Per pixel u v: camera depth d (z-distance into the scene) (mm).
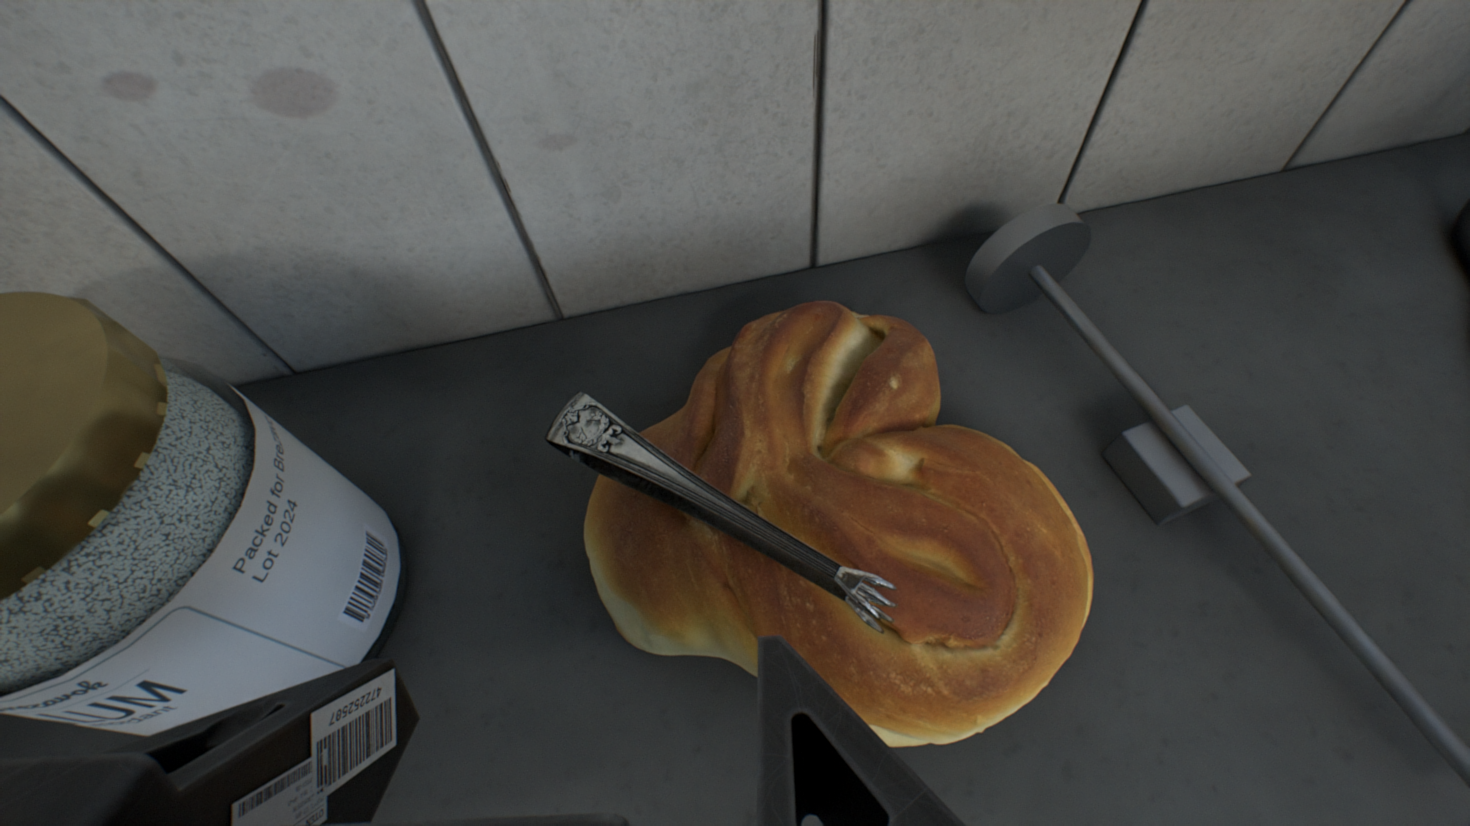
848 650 171
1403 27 267
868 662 170
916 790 87
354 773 107
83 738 210
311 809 97
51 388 132
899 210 289
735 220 274
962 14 223
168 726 171
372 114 208
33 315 144
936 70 238
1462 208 286
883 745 94
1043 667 169
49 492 122
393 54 195
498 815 191
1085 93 260
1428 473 230
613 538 198
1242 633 205
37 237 217
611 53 208
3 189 202
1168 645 205
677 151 242
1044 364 265
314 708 100
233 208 223
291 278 251
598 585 217
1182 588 214
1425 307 269
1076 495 234
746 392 213
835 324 228
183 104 194
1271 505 227
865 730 96
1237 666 200
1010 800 185
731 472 194
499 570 232
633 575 190
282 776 92
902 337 223
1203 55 257
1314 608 208
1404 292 273
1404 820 177
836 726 97
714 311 291
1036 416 252
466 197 239
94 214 214
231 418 169
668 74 218
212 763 84
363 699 110
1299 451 238
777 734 97
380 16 186
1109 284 286
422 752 201
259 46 186
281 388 282
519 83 210
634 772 195
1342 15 256
